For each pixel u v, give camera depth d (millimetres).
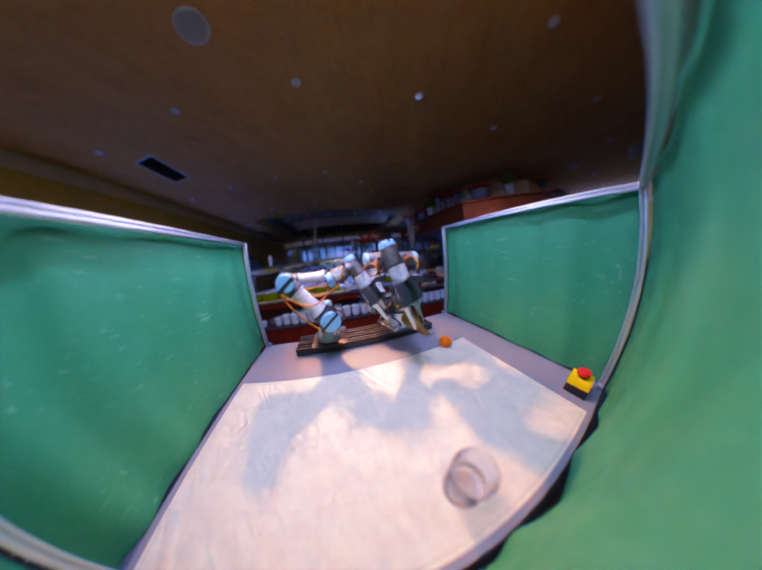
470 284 802
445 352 599
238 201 2205
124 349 116
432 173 2281
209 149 903
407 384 462
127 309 137
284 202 2854
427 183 2698
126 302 137
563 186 1770
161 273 229
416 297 503
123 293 132
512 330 543
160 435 121
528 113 696
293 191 2472
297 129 1094
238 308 592
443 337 640
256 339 714
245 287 684
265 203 2650
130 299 146
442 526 94
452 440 245
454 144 1450
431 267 4768
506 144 1229
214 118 629
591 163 892
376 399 415
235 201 2165
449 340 624
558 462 106
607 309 194
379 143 1512
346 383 497
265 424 309
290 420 335
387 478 191
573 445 114
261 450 232
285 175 1893
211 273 438
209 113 566
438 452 227
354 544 82
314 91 718
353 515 126
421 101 873
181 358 255
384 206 4141
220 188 1623
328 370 576
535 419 211
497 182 2174
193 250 347
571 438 128
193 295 340
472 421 277
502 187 1945
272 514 110
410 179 2540
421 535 87
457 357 549
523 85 465
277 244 6939
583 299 264
